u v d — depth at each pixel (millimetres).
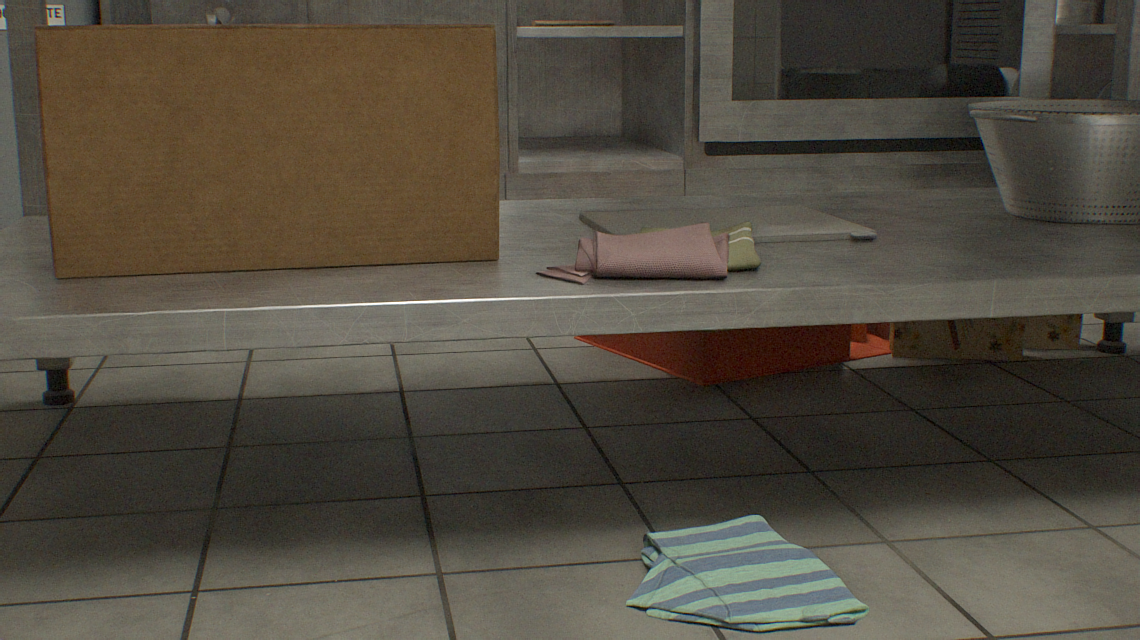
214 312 1080
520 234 1460
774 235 1396
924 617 1066
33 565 1177
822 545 1214
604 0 3468
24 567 1172
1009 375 1800
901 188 3101
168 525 1270
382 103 1240
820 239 1407
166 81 1195
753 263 1228
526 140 3402
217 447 1505
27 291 1155
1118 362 1866
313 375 1815
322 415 1628
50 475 1413
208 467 1437
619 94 3524
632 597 1093
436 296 1126
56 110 1179
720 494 1347
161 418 1618
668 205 1691
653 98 3184
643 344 1870
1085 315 2169
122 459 1465
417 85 1244
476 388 1746
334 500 1335
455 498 1339
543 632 1042
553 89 3492
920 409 1642
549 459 1459
